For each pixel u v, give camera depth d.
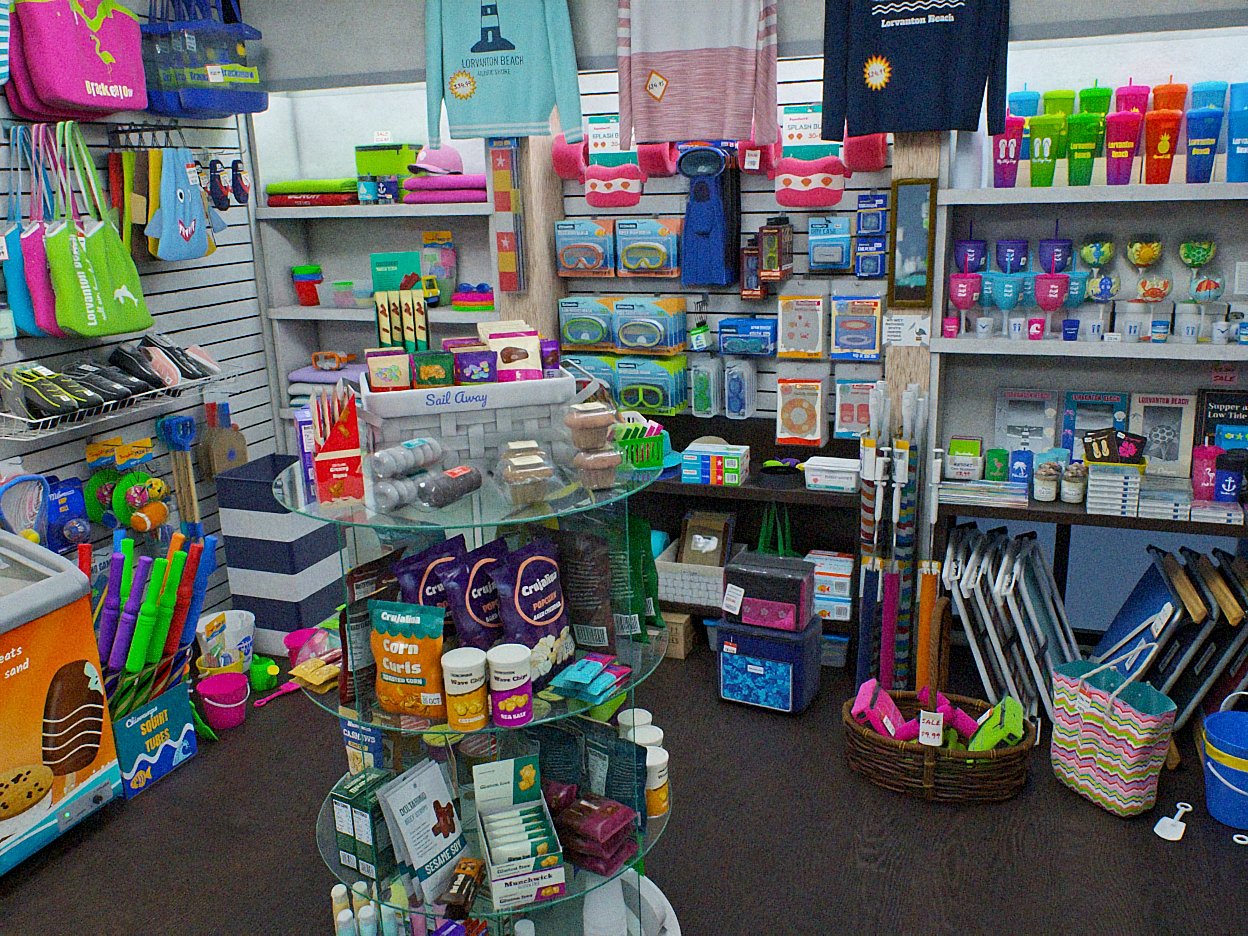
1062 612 3.789
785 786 3.278
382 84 4.088
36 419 3.340
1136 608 3.660
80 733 3.051
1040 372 3.812
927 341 3.646
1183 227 3.534
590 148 4.047
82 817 3.078
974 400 3.918
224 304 4.368
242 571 4.244
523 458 1.937
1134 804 3.029
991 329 3.579
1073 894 2.755
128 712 3.289
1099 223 3.619
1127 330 3.417
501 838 2.065
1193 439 3.657
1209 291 3.336
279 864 2.977
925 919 2.680
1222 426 3.469
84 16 3.346
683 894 2.801
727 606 3.703
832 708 3.743
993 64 3.308
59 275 3.309
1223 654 3.325
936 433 3.753
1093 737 3.096
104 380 3.493
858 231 3.864
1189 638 3.372
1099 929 2.626
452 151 4.235
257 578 4.225
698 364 4.094
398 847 2.075
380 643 1.955
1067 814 3.093
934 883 2.814
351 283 4.566
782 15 3.518
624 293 4.304
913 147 3.501
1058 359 3.779
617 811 2.139
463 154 4.389
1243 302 3.495
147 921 2.762
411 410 2.026
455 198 4.164
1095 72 3.506
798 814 3.133
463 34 3.838
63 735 2.997
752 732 3.599
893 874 2.854
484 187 4.140
